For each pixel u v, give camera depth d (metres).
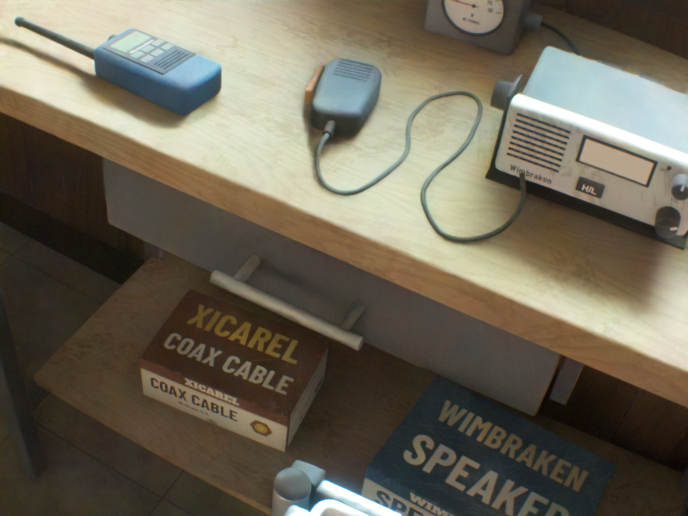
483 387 0.747
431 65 0.899
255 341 1.344
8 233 1.869
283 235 0.751
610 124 0.686
